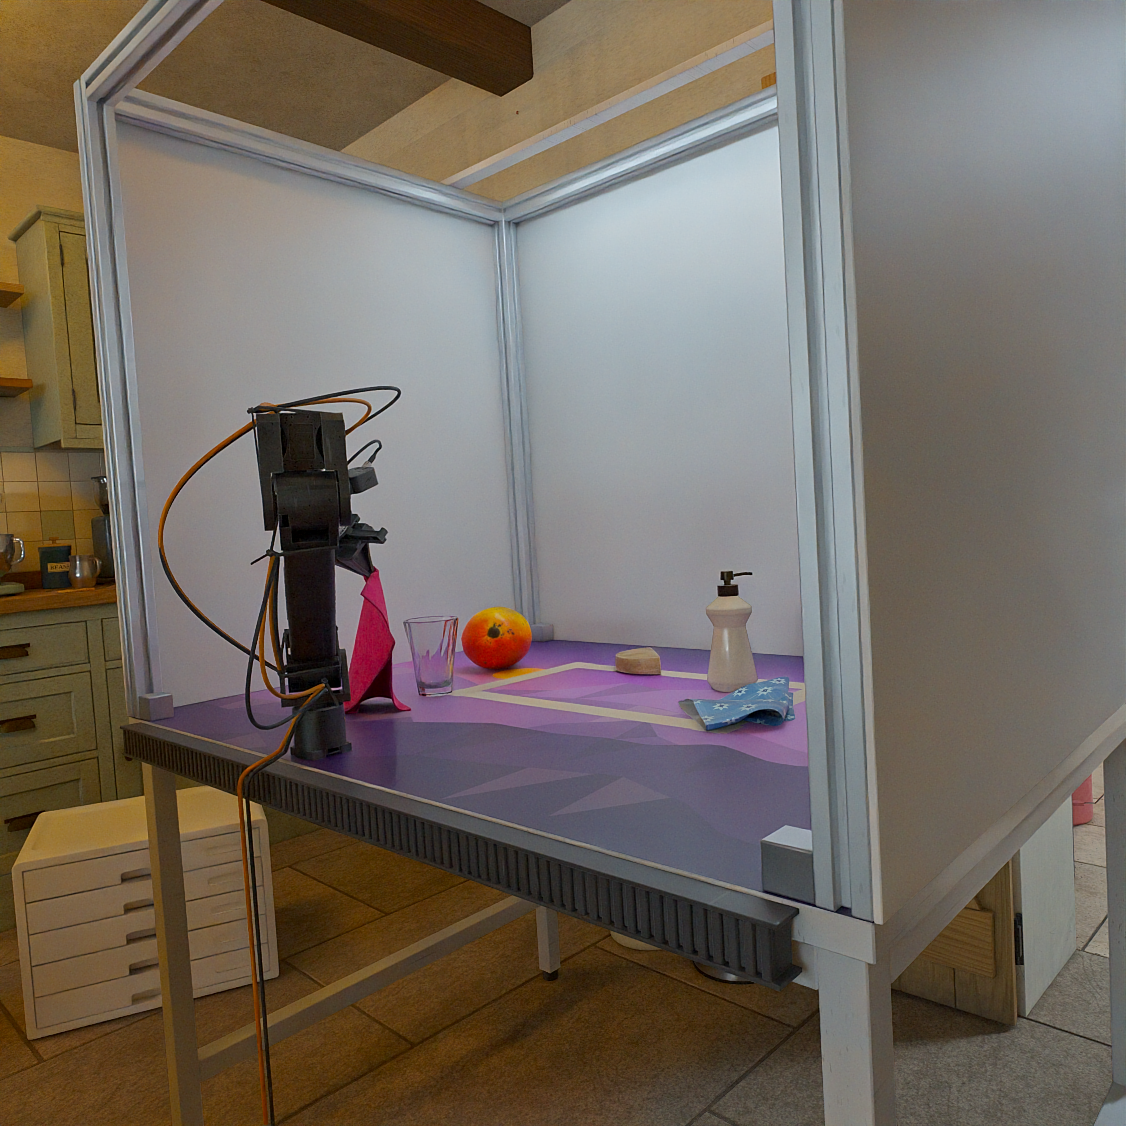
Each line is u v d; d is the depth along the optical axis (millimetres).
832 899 563
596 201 1775
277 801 993
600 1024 1802
